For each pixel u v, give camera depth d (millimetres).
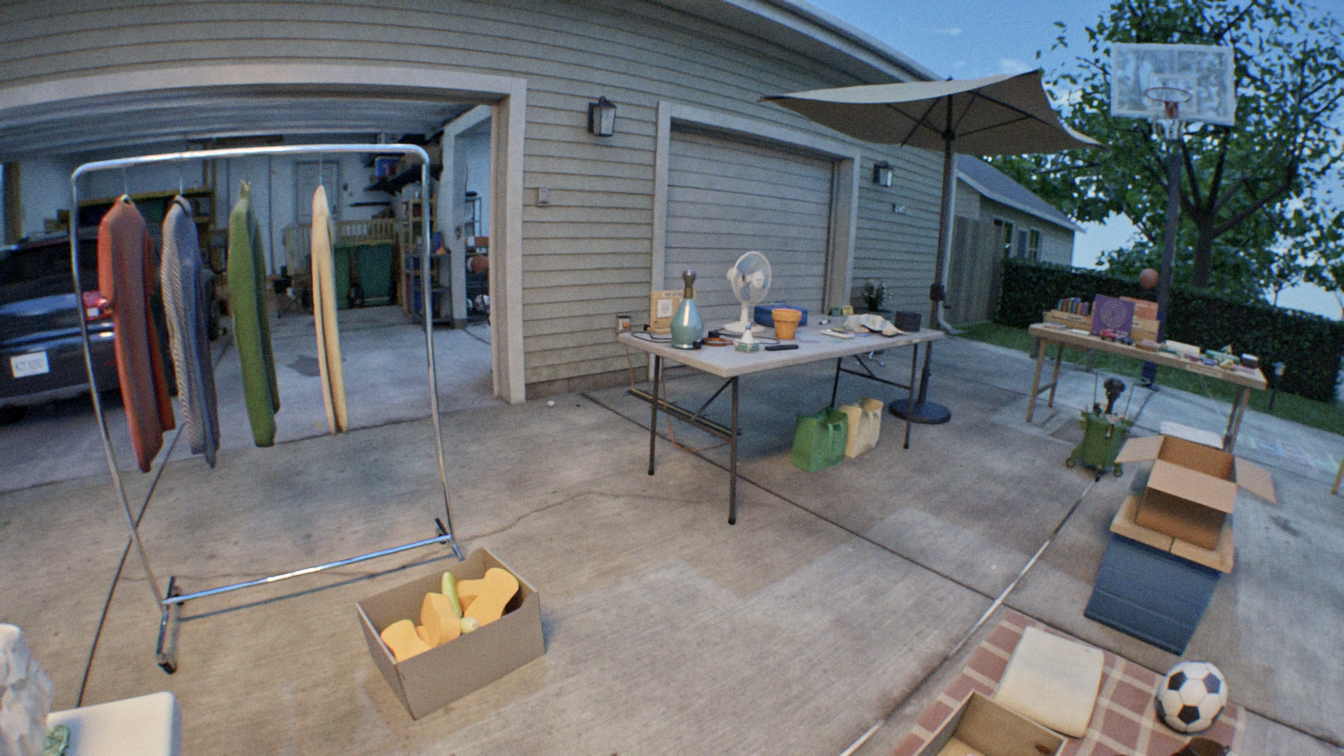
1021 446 3382
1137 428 3800
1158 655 1408
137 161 951
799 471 2946
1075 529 2300
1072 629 1614
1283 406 4666
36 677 255
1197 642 1424
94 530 1597
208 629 1311
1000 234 9214
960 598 1849
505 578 1474
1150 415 4168
